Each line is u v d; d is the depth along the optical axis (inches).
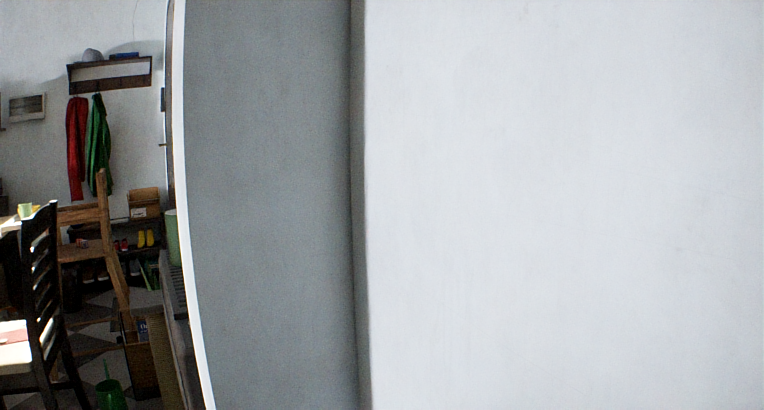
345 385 19.97
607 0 7.96
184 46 14.11
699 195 7.15
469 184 12.29
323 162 17.61
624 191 8.44
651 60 7.47
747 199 6.42
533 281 10.78
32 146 117.79
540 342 10.80
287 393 18.67
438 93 12.88
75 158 122.83
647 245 8.16
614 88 8.25
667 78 7.28
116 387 71.02
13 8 102.76
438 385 14.79
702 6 6.41
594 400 9.57
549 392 10.71
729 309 6.88
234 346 17.19
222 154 15.65
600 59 8.38
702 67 6.68
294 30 15.93
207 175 15.52
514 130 10.66
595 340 9.43
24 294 48.25
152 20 129.94
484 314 12.43
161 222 137.05
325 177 17.77
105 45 123.79
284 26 15.71
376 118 16.01
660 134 7.61
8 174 114.79
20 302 82.08
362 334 19.20
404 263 15.60
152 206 135.41
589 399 9.69
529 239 10.73
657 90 7.50
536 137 10.12
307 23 16.11
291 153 16.92
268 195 16.80
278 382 18.38
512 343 11.63
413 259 15.09
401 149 14.88
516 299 11.33
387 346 17.43
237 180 16.11
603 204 8.89
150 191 140.51
